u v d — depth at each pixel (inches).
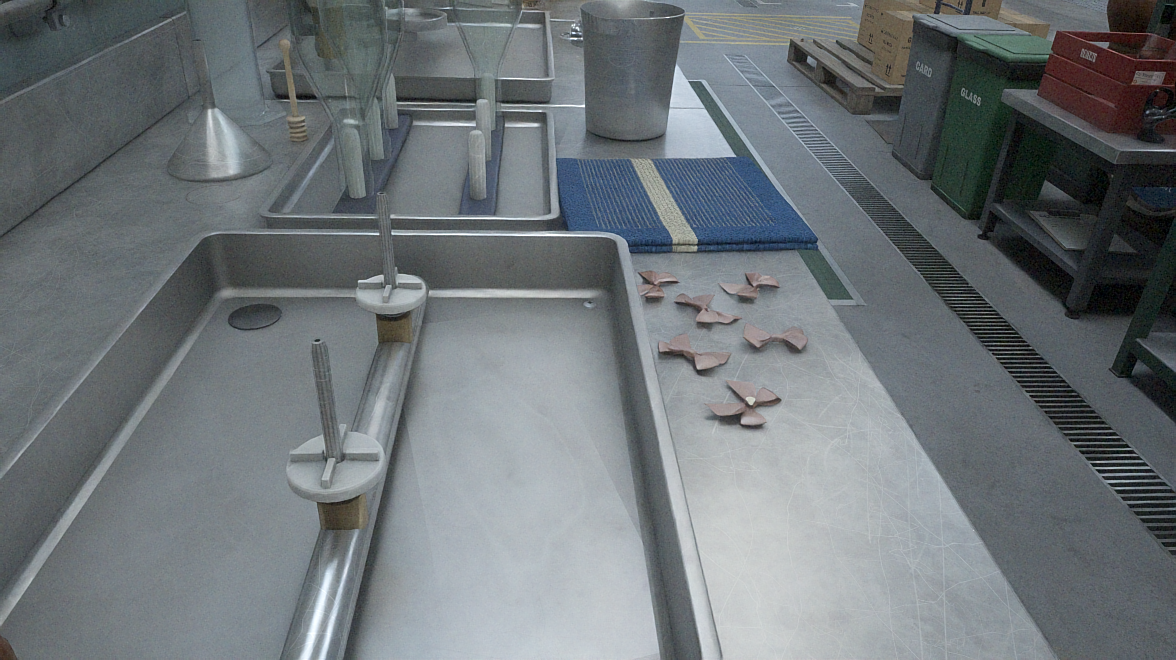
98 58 33.25
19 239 27.17
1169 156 85.71
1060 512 67.15
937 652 14.32
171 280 20.81
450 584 14.91
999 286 102.46
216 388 19.89
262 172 33.30
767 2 289.33
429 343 22.00
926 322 93.85
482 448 18.28
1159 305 81.03
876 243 112.51
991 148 115.13
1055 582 60.59
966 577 15.84
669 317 24.20
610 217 29.62
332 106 41.72
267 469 17.43
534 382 20.59
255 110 40.66
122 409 18.34
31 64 31.40
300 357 21.19
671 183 32.85
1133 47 123.76
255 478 17.17
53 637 13.65
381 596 14.62
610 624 14.27
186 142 32.49
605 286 24.57
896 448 19.22
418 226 27.93
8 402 19.54
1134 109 88.84
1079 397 82.05
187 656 13.42
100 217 28.92
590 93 38.25
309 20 60.68
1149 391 83.12
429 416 19.22
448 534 15.98
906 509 17.43
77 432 16.53
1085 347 90.25
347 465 13.99
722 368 21.92
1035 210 110.22
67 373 20.65
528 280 24.39
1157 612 58.49
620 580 15.14
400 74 42.36
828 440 19.39
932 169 134.30
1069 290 102.18
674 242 28.00
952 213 123.03
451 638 13.91
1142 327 82.24
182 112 39.94
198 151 32.20
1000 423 77.49
